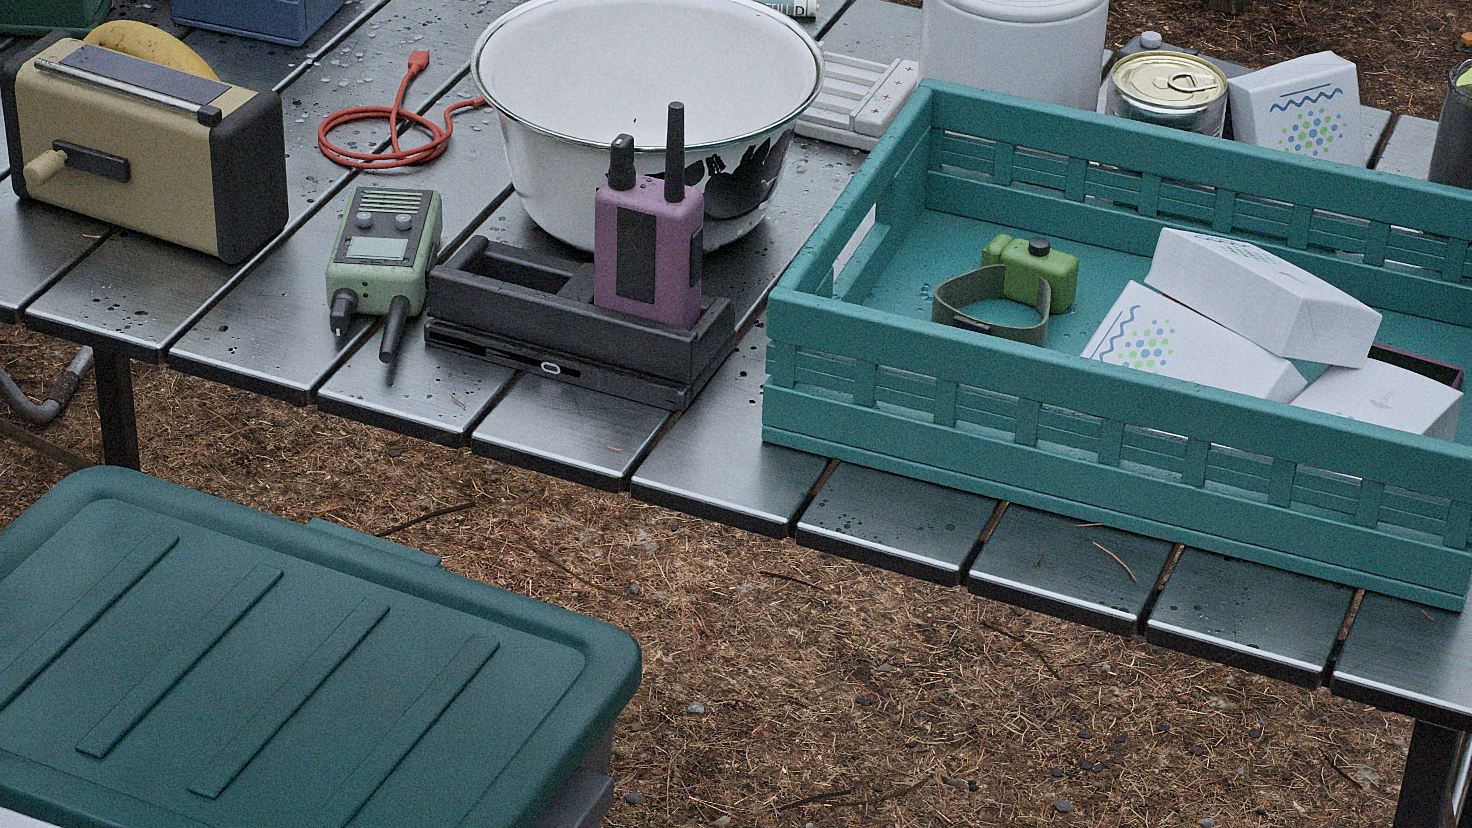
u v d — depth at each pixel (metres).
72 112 1.814
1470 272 1.770
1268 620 1.565
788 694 2.601
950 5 1.875
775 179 1.834
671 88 1.940
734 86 1.921
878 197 1.764
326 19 2.089
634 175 1.676
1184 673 2.645
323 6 2.080
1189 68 1.850
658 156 1.759
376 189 1.834
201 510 2.379
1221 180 1.794
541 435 1.682
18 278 1.800
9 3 2.044
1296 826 2.483
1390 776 2.539
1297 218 1.792
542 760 2.144
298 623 2.275
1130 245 1.841
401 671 2.232
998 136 1.834
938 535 1.617
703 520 2.809
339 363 1.743
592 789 2.198
